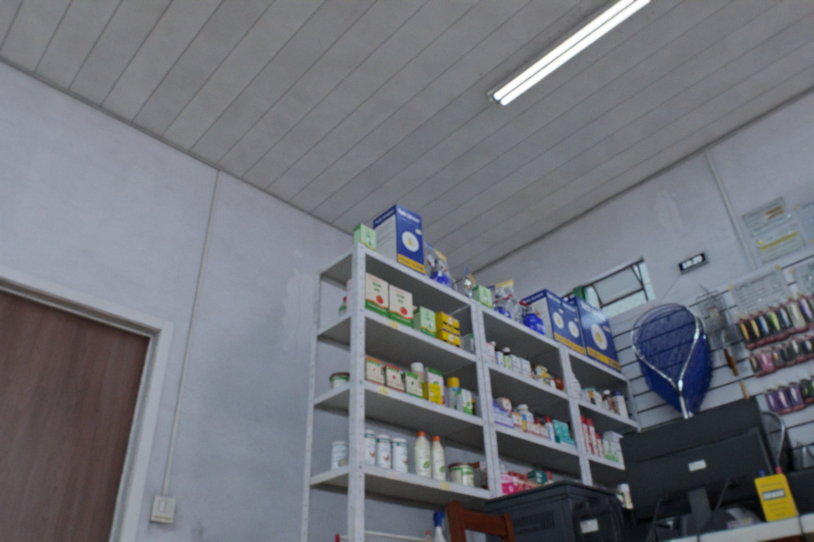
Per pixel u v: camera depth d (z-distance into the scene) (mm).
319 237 4641
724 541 1686
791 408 3152
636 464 2103
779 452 3061
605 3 3227
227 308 3779
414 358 2849
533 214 4747
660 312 3810
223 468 3310
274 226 4359
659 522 2228
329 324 2530
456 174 4337
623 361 4028
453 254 5171
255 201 4331
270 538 3325
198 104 3725
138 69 3487
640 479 2065
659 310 3839
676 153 4215
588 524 2040
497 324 3246
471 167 4281
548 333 3567
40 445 2818
